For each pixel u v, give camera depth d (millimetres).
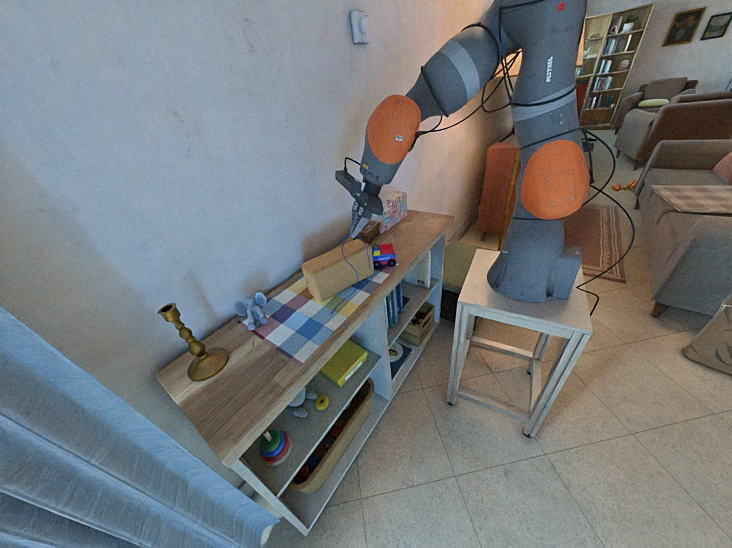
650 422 1155
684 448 1067
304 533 925
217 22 609
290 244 951
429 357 1566
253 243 830
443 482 1073
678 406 1192
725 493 947
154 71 545
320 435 871
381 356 1097
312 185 962
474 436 1195
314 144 921
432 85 610
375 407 1272
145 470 582
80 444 464
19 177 445
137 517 598
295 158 874
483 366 1474
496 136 2840
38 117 445
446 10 1385
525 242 824
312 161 934
